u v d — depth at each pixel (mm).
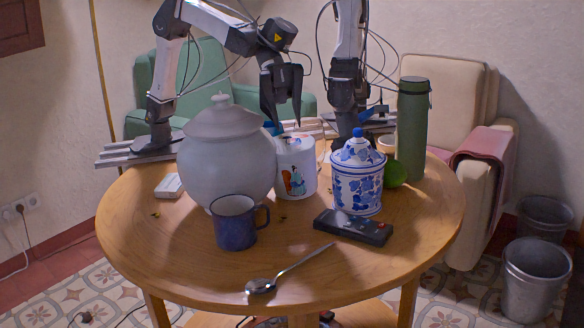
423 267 724
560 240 1671
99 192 2285
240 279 716
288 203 951
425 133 969
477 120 1758
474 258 1537
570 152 1740
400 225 839
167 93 1178
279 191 942
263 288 688
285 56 2601
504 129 1709
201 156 824
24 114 1836
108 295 1773
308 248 789
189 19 1012
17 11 1590
